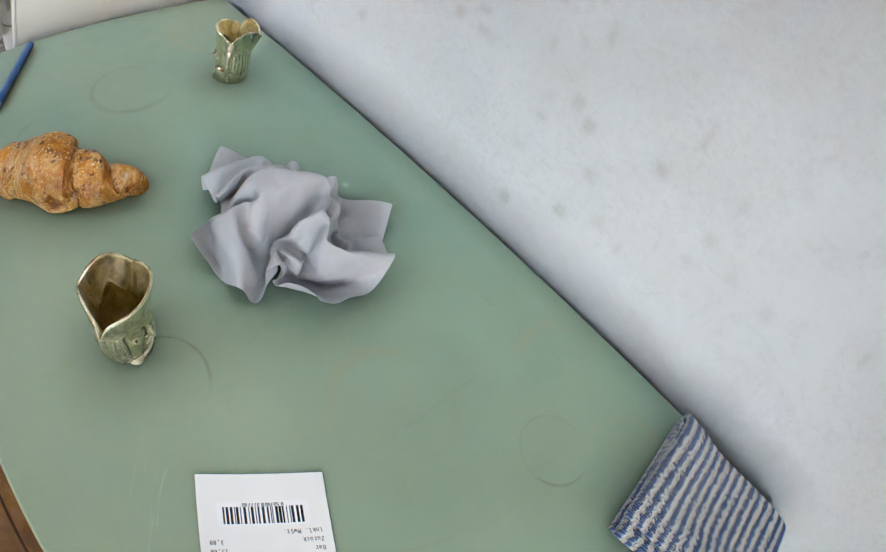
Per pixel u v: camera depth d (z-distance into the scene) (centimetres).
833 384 33.3
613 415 39.7
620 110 38.0
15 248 30.0
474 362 38.6
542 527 31.6
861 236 28.6
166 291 33.2
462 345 39.3
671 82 34.5
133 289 28.8
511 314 43.0
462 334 40.0
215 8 60.2
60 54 44.8
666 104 35.4
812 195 30.4
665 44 33.5
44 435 23.7
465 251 45.9
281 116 49.5
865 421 31.8
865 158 26.7
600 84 38.2
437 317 40.2
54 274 30.3
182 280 34.3
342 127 51.5
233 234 34.8
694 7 30.9
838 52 25.4
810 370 34.4
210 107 47.0
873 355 30.2
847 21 24.0
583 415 38.7
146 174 39.0
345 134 50.9
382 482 30.4
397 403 34.3
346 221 42.7
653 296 42.2
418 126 52.0
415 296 40.8
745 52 29.9
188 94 47.2
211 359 31.5
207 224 37.4
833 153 28.2
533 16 39.4
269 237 37.8
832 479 35.2
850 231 29.1
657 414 41.3
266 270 33.9
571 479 34.7
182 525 24.3
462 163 50.3
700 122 34.2
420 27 46.9
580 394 40.0
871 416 31.4
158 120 43.4
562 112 41.4
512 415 36.7
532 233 48.1
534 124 43.5
